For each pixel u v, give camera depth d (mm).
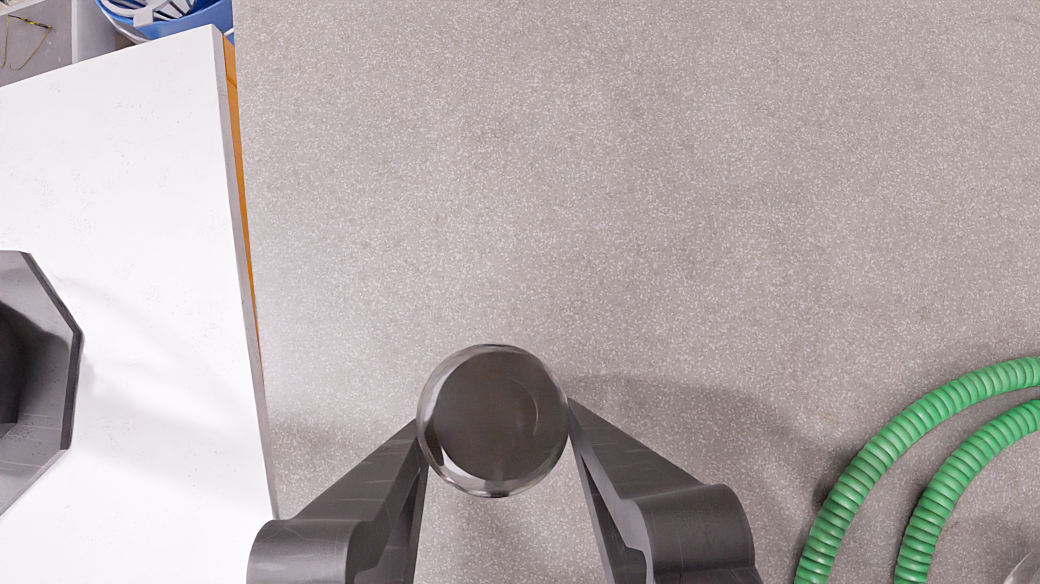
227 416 420
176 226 443
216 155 449
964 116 339
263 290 350
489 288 342
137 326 434
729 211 340
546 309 338
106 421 425
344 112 363
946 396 303
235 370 424
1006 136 336
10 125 466
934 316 324
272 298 349
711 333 331
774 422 322
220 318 430
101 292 439
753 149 344
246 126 366
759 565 312
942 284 326
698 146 346
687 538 111
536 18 364
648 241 340
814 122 344
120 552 411
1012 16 346
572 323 336
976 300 324
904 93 343
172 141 453
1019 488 308
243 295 434
